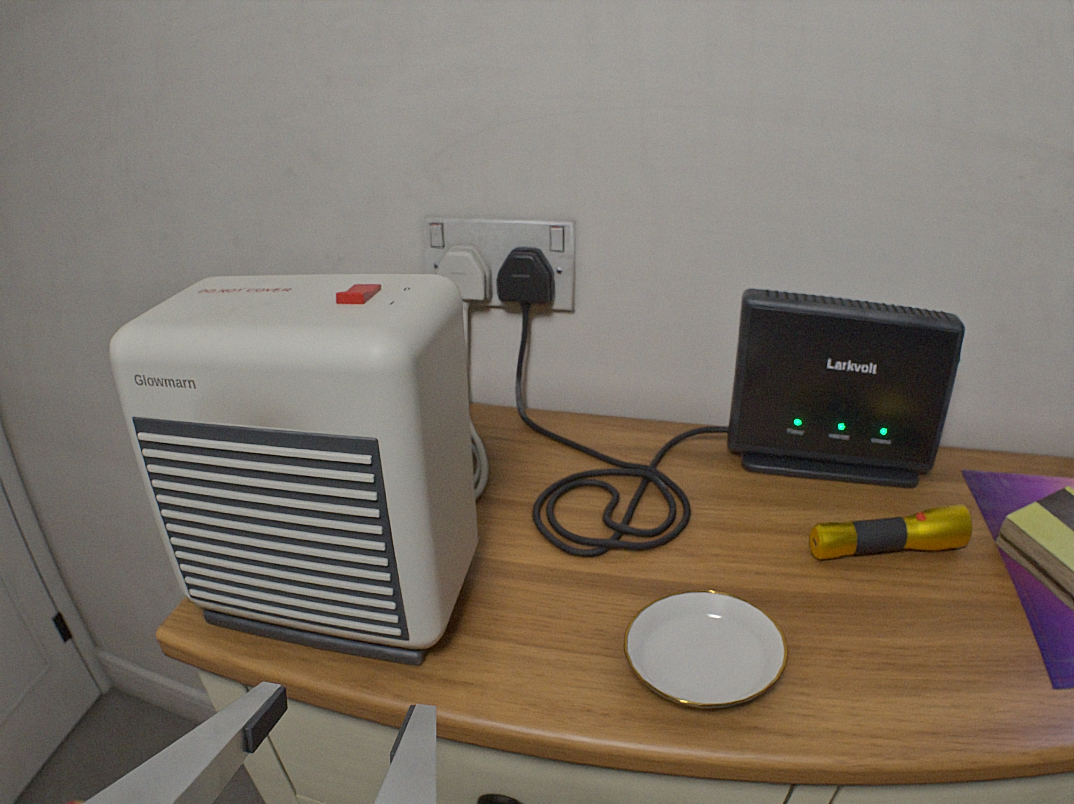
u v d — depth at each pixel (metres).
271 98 0.644
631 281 0.649
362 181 0.665
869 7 0.482
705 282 0.632
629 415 0.710
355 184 0.668
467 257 0.640
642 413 0.706
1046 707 0.327
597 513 0.556
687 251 0.624
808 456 0.597
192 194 0.714
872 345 0.536
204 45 0.630
